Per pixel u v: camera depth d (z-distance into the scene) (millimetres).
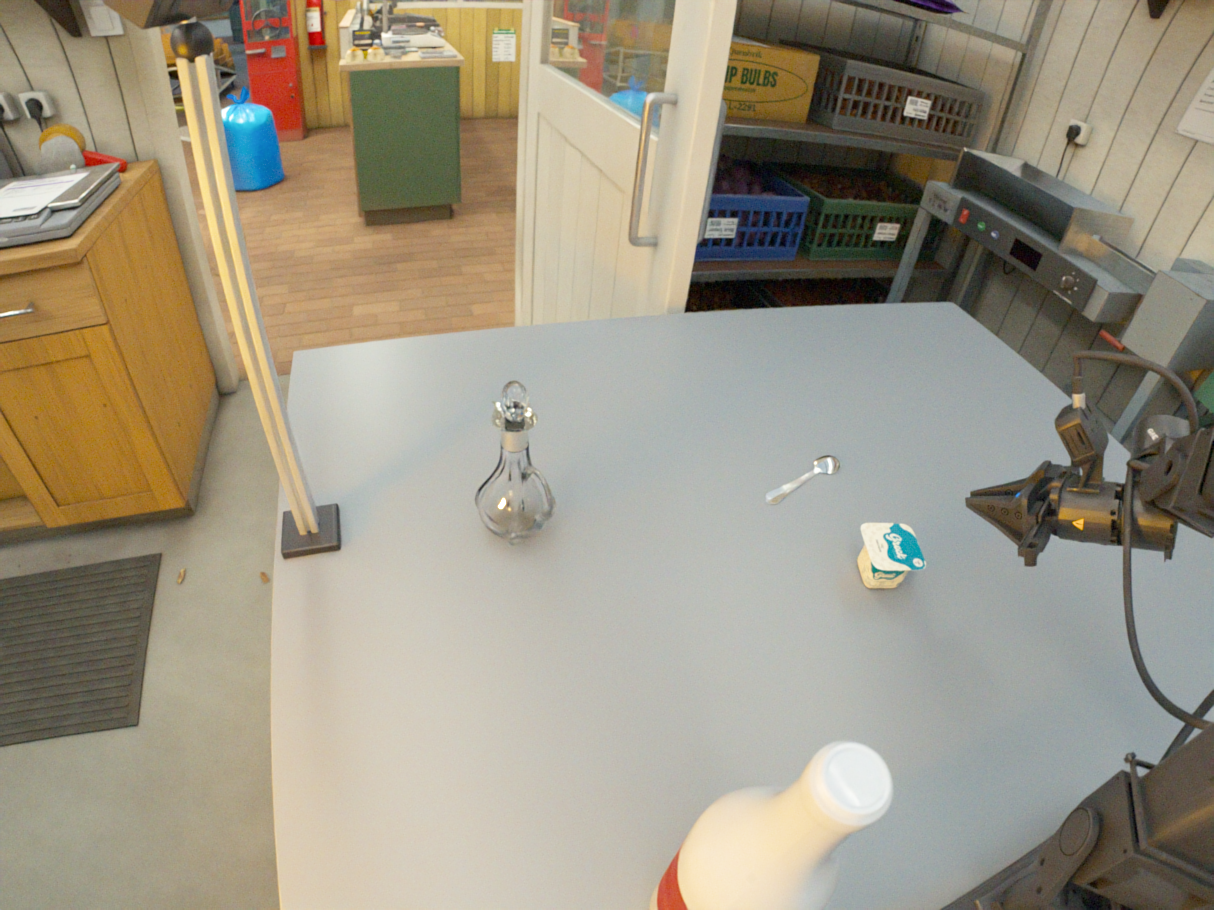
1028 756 503
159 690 1301
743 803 284
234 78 6870
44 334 1178
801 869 241
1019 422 927
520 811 449
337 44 4702
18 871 953
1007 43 1521
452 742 485
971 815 461
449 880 404
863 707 540
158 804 1105
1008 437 891
